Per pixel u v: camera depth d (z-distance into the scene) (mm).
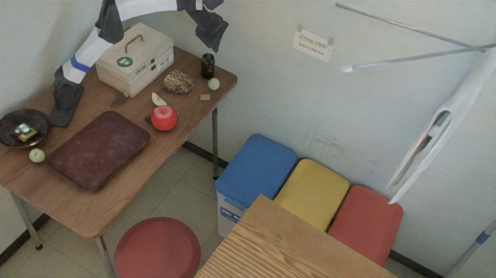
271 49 1649
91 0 1680
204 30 1543
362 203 1796
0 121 1486
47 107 1587
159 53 1669
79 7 1641
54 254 1981
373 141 1698
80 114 1583
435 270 2036
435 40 1307
